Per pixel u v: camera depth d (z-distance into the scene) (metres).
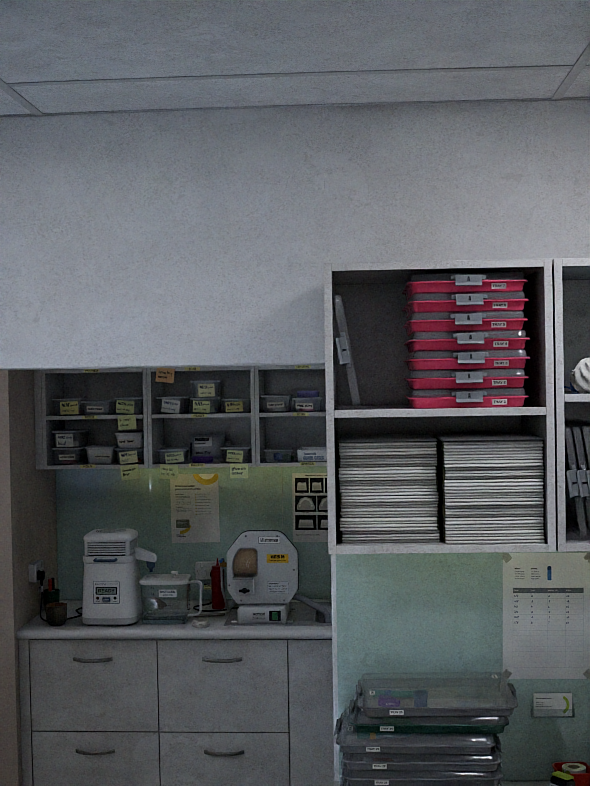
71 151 2.741
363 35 2.150
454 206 2.691
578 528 2.532
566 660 2.682
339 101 2.669
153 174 2.730
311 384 4.947
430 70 2.397
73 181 2.741
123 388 4.994
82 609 4.498
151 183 2.731
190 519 4.985
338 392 2.702
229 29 2.098
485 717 2.538
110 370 4.695
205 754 4.396
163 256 2.731
